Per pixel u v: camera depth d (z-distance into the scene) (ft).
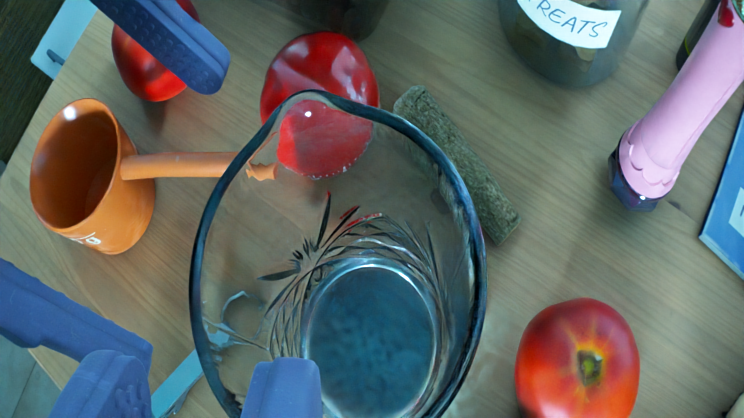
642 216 0.995
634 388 0.755
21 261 1.076
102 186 1.096
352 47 0.961
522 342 0.828
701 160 1.015
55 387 3.574
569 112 1.066
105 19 1.236
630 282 0.963
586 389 0.752
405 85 1.110
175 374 0.940
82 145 1.032
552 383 0.757
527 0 0.946
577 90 1.078
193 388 0.975
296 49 0.944
